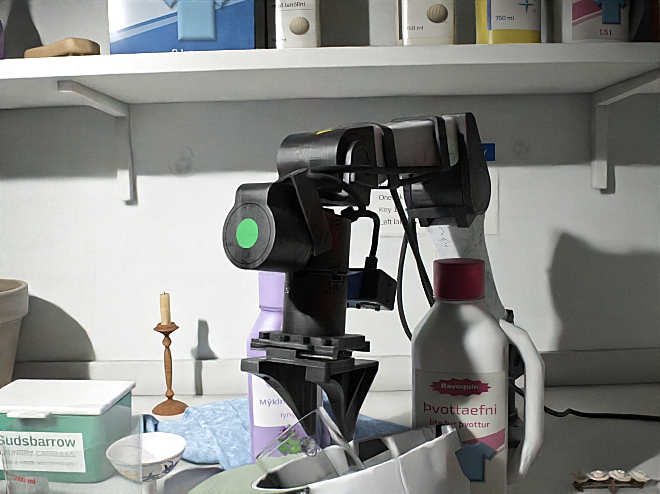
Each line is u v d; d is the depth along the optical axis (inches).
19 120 41.71
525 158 41.64
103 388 31.71
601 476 27.59
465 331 24.53
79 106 41.60
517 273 42.30
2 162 41.96
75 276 42.57
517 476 25.58
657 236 42.00
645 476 27.37
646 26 40.83
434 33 34.25
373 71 32.23
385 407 39.21
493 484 24.78
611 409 37.51
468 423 24.61
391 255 42.27
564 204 41.88
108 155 41.86
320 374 19.60
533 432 25.31
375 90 38.47
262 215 19.05
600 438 33.23
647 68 32.41
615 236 42.03
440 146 26.81
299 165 21.71
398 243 42.20
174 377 42.39
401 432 24.50
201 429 32.59
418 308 42.56
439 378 24.69
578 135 41.48
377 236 25.57
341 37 41.08
